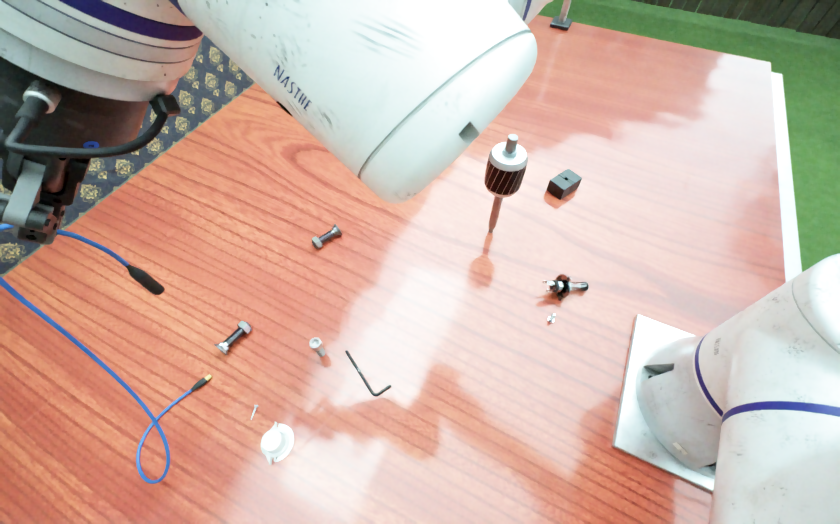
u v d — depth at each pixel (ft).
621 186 2.670
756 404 1.104
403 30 0.409
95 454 1.704
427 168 0.479
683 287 2.207
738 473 1.037
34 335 2.023
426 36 0.413
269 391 1.863
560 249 2.358
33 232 0.892
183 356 1.962
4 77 0.582
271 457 1.686
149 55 0.588
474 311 2.114
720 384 1.397
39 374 1.906
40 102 0.572
